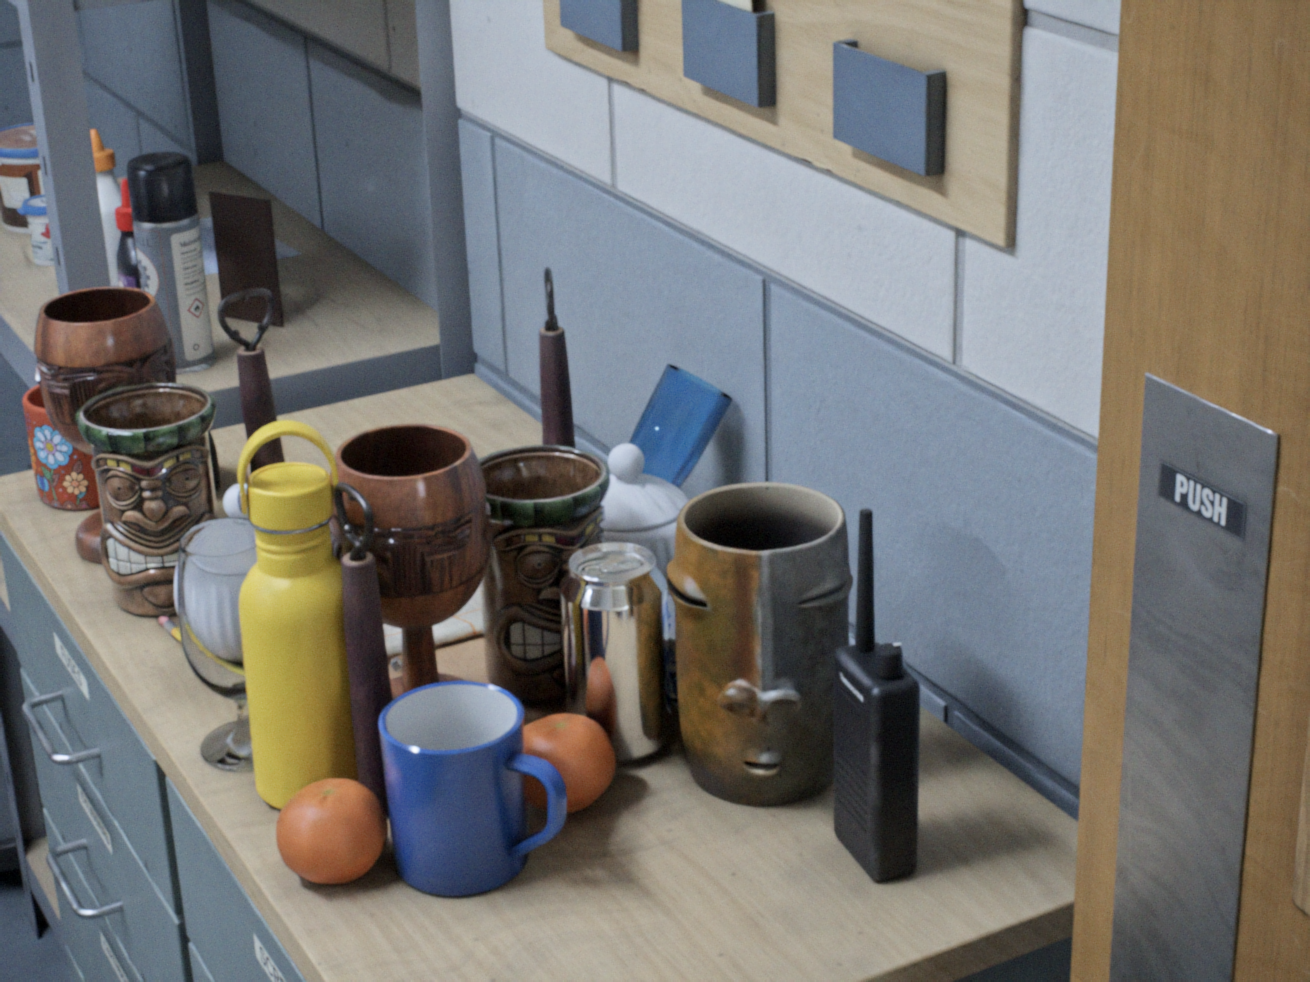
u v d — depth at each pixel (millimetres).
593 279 1812
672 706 1481
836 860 1312
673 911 1271
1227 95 824
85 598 1649
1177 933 961
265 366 1619
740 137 1554
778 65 1473
